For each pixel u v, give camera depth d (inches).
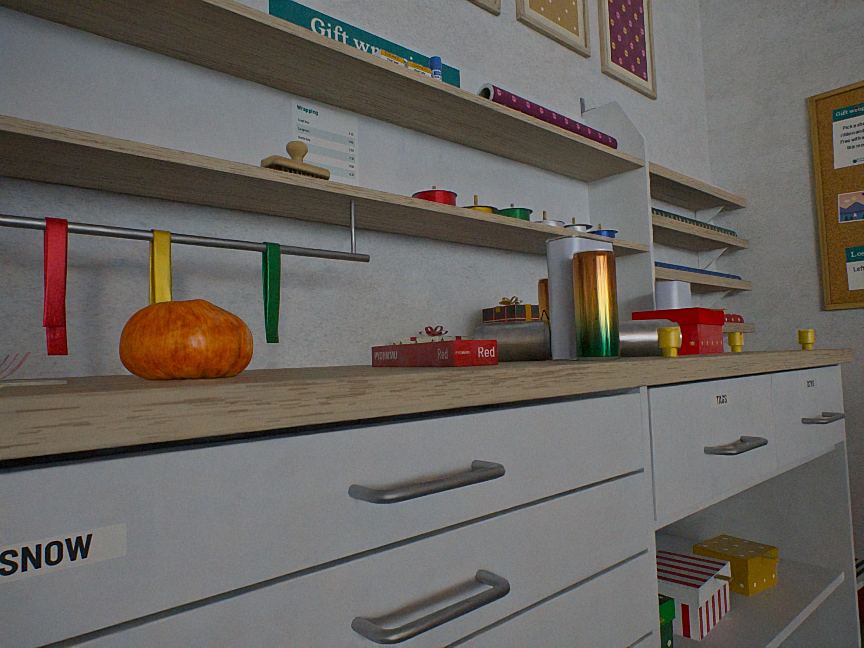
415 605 18.08
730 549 47.61
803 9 84.49
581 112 70.22
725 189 92.32
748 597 45.10
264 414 14.41
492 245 56.81
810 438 43.80
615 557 25.52
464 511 19.73
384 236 49.17
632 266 64.85
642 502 27.31
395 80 42.22
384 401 16.86
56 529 12.05
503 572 20.78
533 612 21.70
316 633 15.79
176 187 34.87
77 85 34.22
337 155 46.01
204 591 13.92
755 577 45.84
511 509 21.68
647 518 27.66
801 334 50.68
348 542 16.65
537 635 21.76
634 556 26.86
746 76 90.23
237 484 14.64
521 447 21.89
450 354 25.79
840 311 80.49
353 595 16.64
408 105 46.49
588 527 24.35
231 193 36.49
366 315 47.39
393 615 17.50
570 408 24.09
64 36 33.94
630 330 40.33
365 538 17.04
